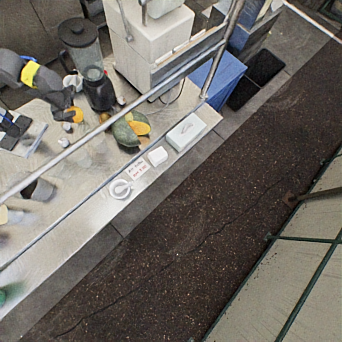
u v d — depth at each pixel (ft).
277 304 3.548
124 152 3.055
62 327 4.491
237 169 6.320
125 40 2.647
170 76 2.189
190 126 3.244
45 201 2.687
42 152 2.904
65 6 5.584
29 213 2.615
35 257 2.557
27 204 2.648
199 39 2.156
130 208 5.532
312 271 3.516
